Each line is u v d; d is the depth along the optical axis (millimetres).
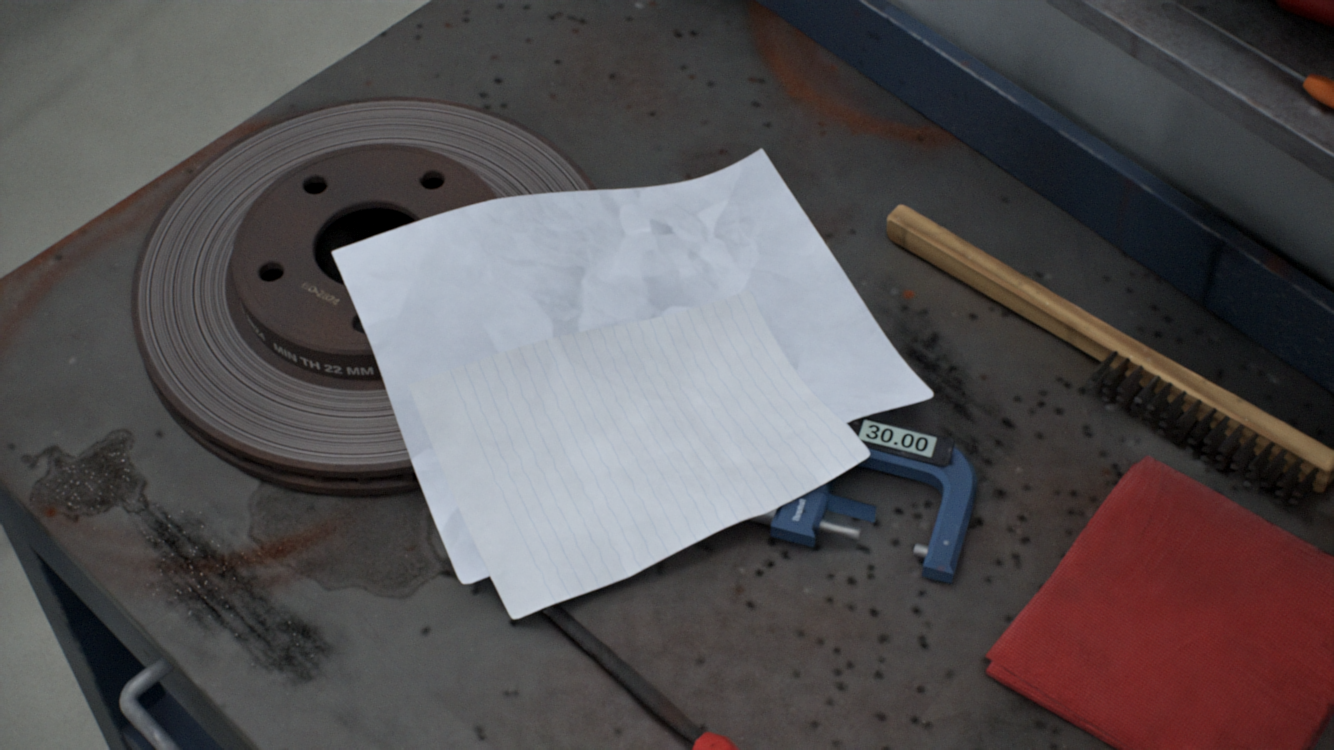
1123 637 1110
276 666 1119
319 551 1160
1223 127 1212
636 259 1254
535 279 1218
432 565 1154
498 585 1133
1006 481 1179
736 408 1204
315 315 1197
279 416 1186
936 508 1169
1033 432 1198
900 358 1224
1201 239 1215
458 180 1255
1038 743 1084
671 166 1323
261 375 1203
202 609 1140
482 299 1201
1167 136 1252
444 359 1184
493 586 1145
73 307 1265
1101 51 1251
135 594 1146
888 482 1180
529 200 1251
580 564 1139
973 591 1138
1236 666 1099
